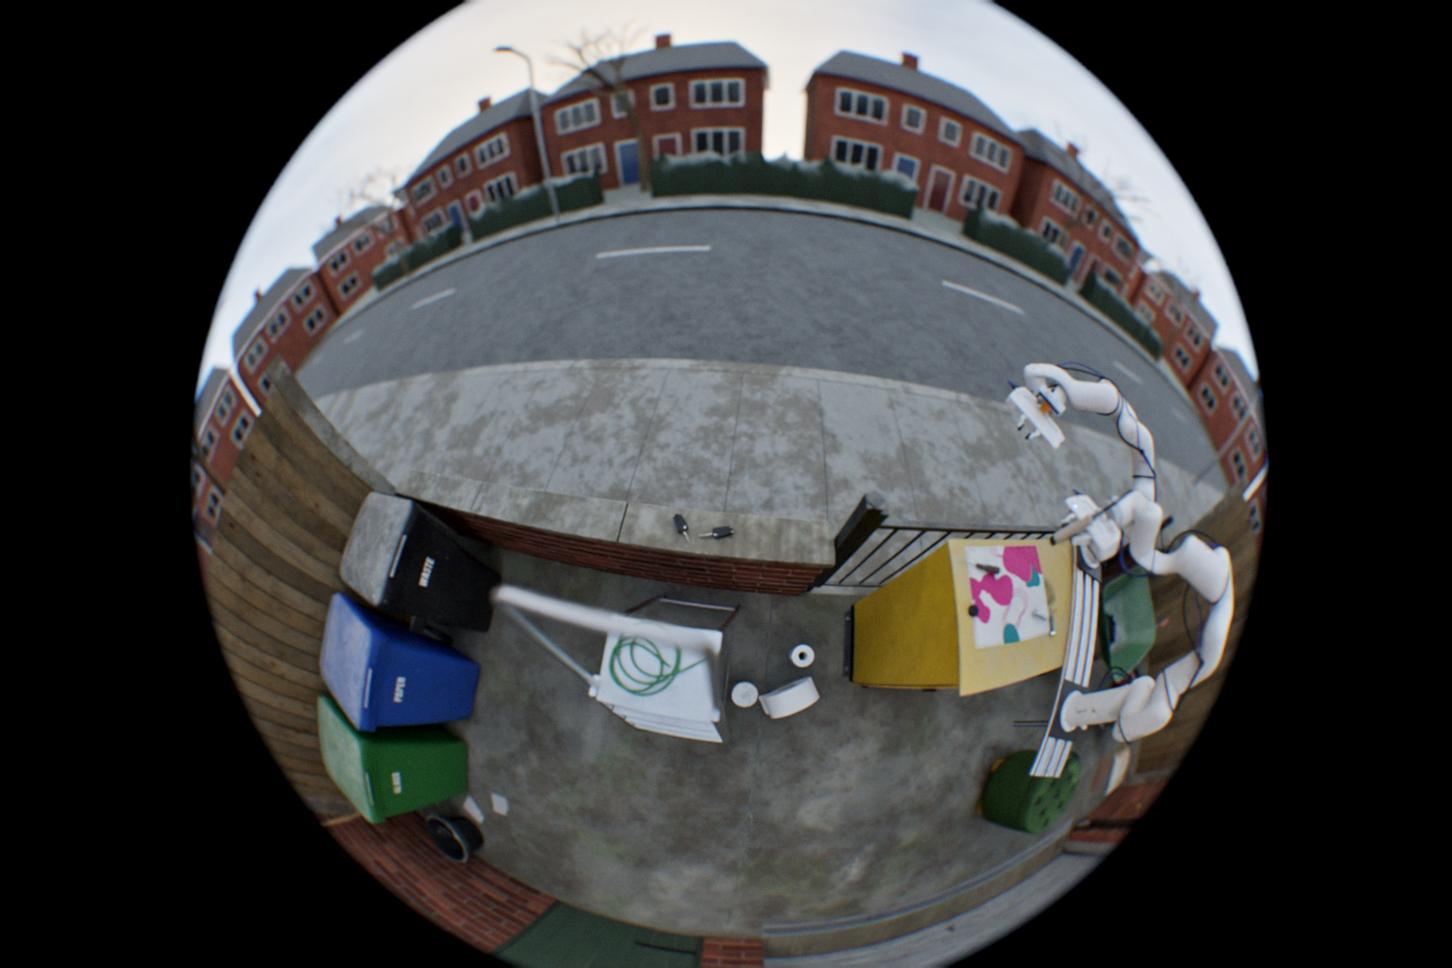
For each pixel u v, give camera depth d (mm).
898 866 648
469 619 1249
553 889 518
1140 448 387
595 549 1316
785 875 723
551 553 1536
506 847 646
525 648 1398
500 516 1130
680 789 1047
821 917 479
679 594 1604
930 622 794
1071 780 407
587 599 1575
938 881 478
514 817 805
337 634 531
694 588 1621
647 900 589
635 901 573
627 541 1086
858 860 732
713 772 1104
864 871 674
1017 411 666
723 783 1070
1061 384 589
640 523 1123
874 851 752
